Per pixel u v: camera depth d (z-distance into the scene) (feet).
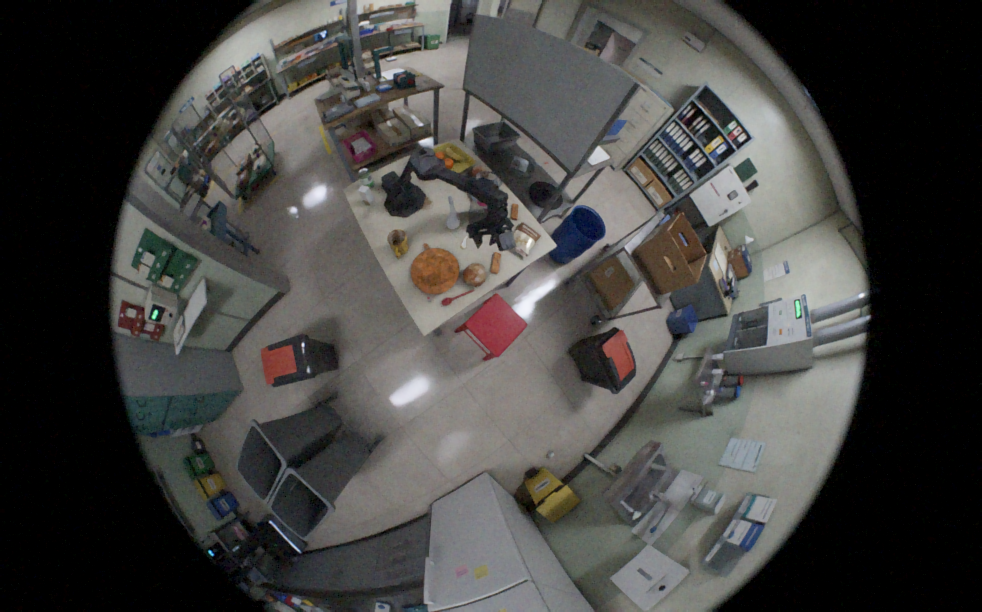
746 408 2.023
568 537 2.706
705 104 3.084
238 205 4.440
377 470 4.031
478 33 2.148
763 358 2.048
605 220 7.073
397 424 4.468
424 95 7.293
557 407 5.265
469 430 4.758
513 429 4.943
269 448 2.104
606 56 8.406
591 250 6.582
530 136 3.604
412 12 5.581
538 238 3.338
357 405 4.368
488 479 4.055
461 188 1.883
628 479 2.510
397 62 8.274
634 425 4.827
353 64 3.120
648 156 6.770
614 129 2.571
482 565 1.626
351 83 2.932
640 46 3.142
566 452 5.006
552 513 3.291
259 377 3.752
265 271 3.527
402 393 4.676
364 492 3.745
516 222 3.414
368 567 1.800
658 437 3.762
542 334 5.633
